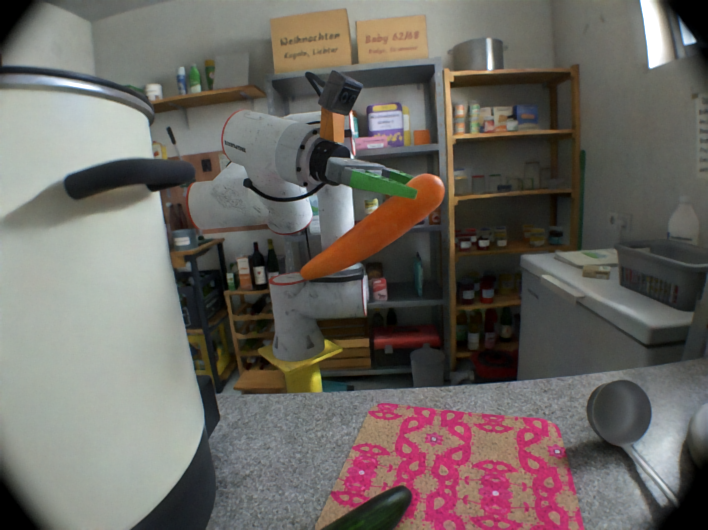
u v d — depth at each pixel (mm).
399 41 1750
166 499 281
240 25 2076
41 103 190
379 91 2131
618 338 892
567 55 1869
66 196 210
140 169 215
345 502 379
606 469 376
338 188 875
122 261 254
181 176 264
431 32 2032
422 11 2006
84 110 219
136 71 2167
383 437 479
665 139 1248
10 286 182
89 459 221
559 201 2174
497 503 355
